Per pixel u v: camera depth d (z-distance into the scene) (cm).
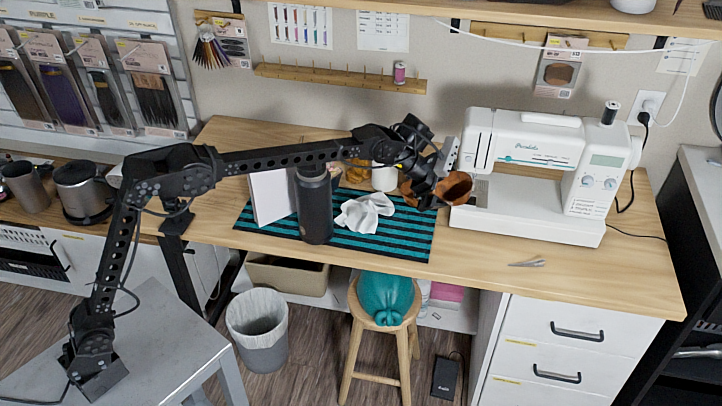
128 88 183.0
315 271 193.3
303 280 197.3
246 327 204.1
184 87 177.7
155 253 187.2
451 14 119.3
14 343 210.6
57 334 213.6
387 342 210.4
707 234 132.3
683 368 157.2
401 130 116.7
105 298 103.1
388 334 213.1
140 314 126.4
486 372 163.8
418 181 121.8
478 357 176.1
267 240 141.1
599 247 139.0
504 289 131.1
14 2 169.6
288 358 205.4
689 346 162.6
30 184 184.8
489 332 155.7
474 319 197.0
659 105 148.8
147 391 112.2
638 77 145.3
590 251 138.0
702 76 141.6
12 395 111.7
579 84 150.2
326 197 129.9
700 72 141.0
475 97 159.6
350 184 157.6
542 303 134.9
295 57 163.6
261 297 198.2
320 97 171.3
